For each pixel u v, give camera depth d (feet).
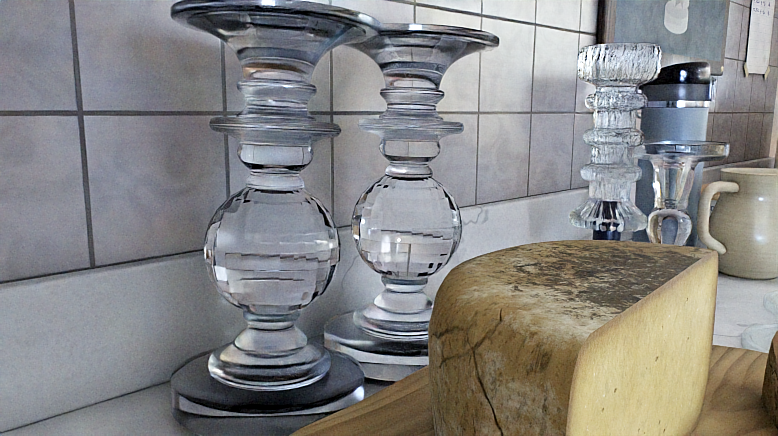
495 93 2.281
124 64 1.350
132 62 1.362
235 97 1.547
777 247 2.322
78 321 1.309
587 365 0.644
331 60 1.739
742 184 2.365
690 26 3.308
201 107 1.487
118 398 1.392
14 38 1.201
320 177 1.766
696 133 2.546
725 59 3.860
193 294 1.487
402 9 1.902
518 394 0.656
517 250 1.010
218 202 1.552
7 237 1.237
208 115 1.503
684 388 0.989
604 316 0.688
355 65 1.802
